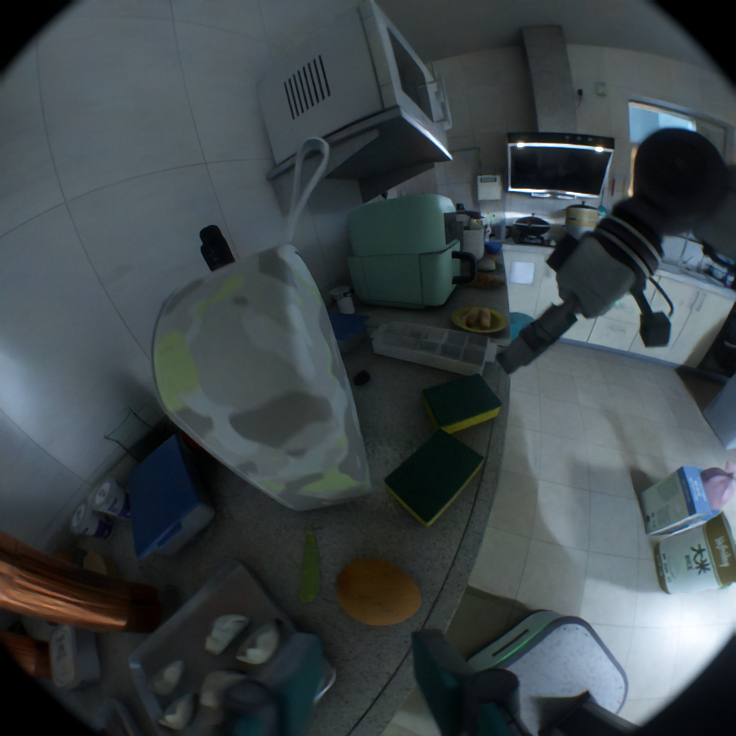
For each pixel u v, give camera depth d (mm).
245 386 104
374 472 254
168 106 168
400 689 58
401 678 67
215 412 107
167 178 246
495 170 1222
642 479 490
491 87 787
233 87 241
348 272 818
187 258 342
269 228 490
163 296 319
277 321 102
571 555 445
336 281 770
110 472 233
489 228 1480
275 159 393
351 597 108
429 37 530
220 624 95
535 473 790
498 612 395
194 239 342
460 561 148
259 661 73
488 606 427
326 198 624
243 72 232
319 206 610
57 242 122
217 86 214
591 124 568
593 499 569
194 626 96
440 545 167
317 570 163
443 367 373
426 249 469
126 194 196
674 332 674
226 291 108
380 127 265
